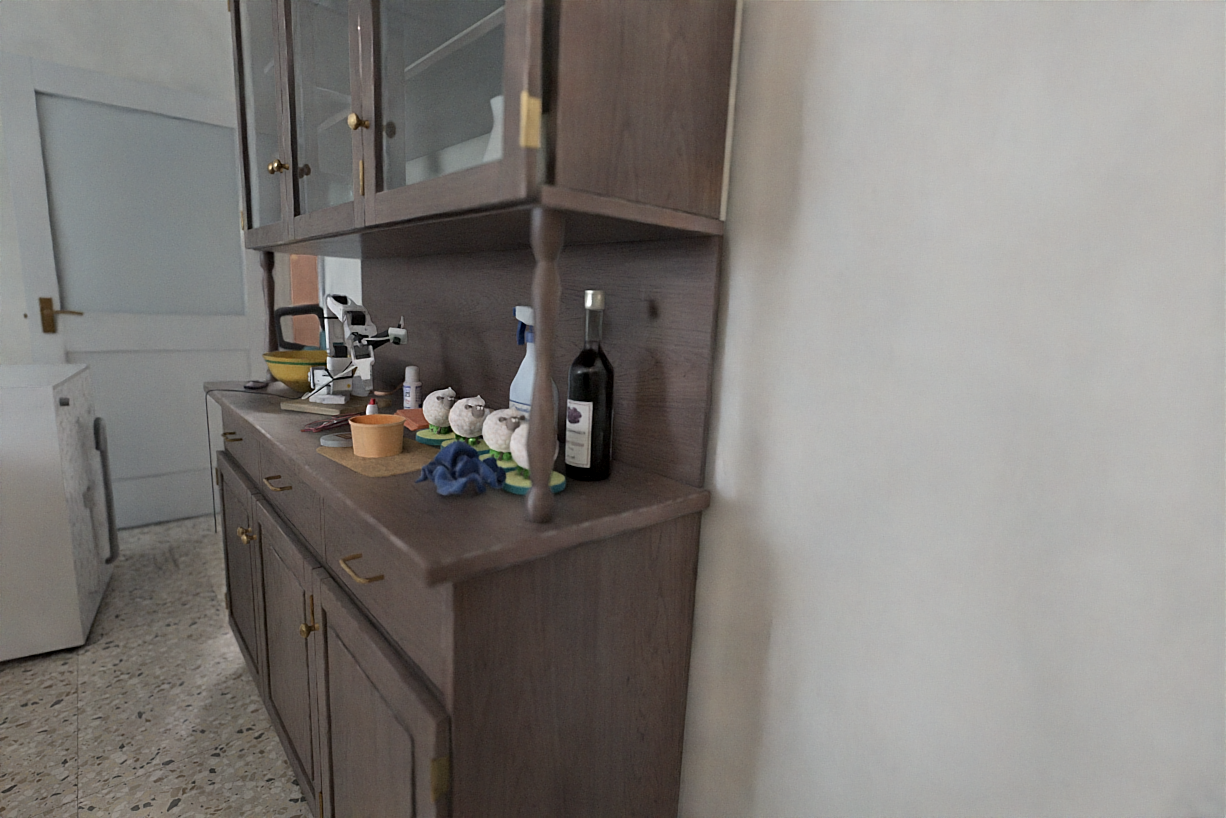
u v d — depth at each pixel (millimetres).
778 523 877
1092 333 586
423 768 742
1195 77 518
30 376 1907
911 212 702
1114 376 576
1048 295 610
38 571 1811
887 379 740
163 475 2920
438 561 650
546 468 763
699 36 790
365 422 1093
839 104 756
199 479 3022
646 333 1010
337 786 1071
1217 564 533
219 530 2891
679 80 780
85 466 2078
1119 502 581
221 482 1790
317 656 1091
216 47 2877
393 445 1049
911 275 708
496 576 723
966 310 667
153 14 2710
